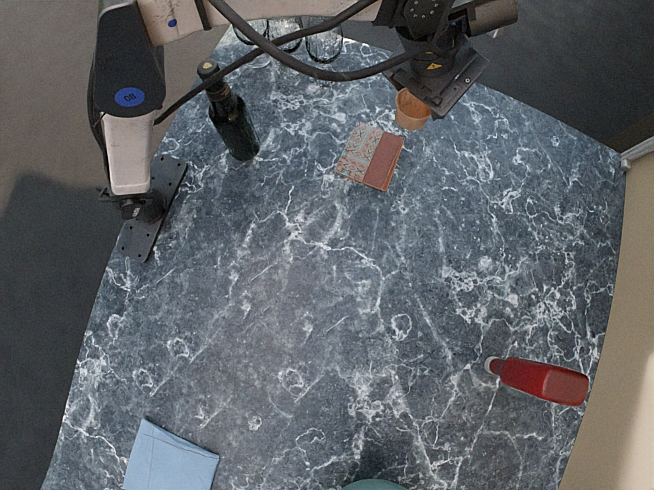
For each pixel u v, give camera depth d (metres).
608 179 0.597
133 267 0.565
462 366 0.537
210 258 0.568
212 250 0.571
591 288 0.558
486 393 0.528
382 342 0.545
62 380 1.329
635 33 1.695
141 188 0.433
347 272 0.564
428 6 0.232
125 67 0.210
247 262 0.567
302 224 0.578
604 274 0.562
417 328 0.549
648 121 0.736
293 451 0.513
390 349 0.543
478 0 0.252
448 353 0.541
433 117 0.453
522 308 0.553
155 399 0.526
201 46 1.632
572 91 1.599
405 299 0.557
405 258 0.568
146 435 0.506
